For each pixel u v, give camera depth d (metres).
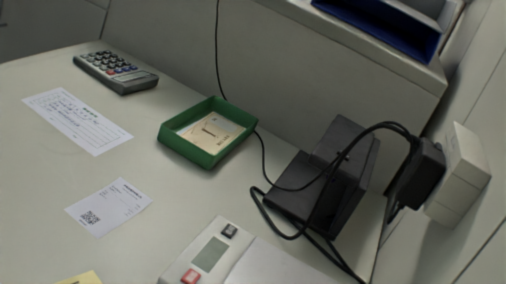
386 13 1.068
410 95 0.737
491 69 0.546
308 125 0.825
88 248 0.427
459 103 0.653
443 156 0.417
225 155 0.687
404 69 0.727
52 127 0.575
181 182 0.594
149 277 0.430
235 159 0.702
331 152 0.593
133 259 0.442
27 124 0.556
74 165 0.529
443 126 0.691
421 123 0.745
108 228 0.464
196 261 0.440
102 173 0.540
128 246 0.455
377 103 0.764
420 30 1.049
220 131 0.750
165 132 0.645
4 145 0.498
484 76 0.569
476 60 0.670
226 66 0.846
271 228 0.584
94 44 0.870
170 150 0.650
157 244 0.476
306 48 0.779
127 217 0.492
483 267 0.285
